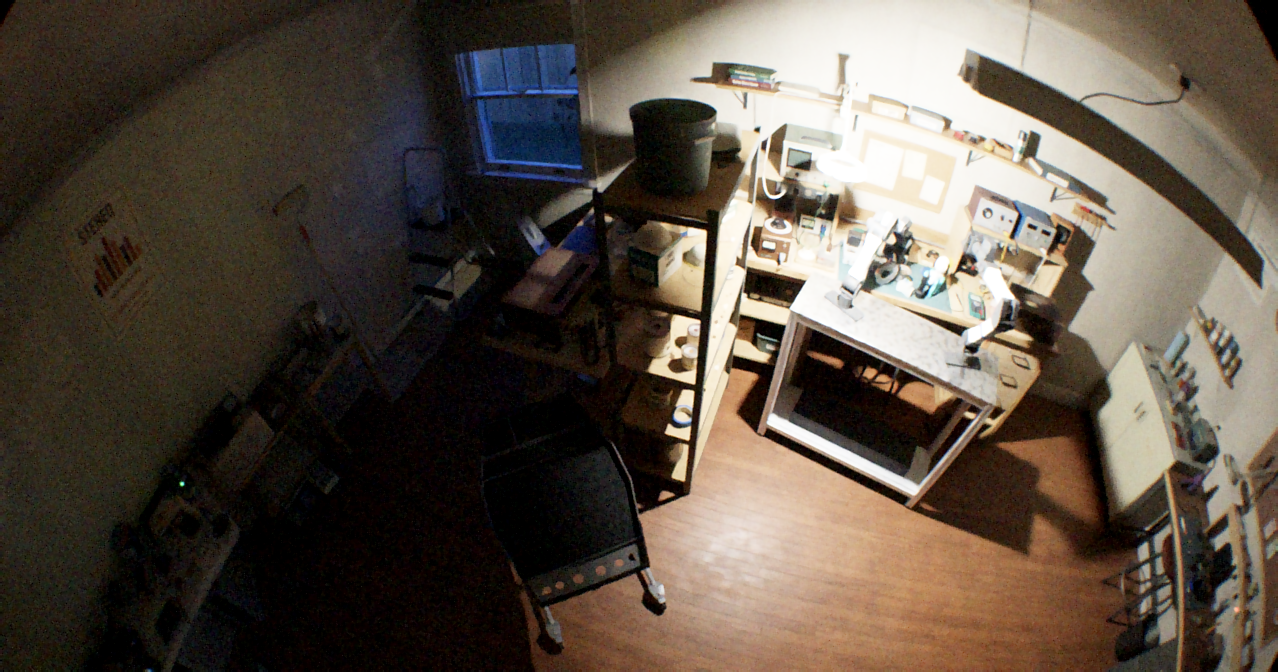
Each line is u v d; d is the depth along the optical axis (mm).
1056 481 2129
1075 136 527
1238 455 727
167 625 1046
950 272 2156
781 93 1966
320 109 2062
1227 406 924
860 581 1978
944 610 1779
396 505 2375
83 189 801
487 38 2415
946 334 1799
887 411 2665
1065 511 1971
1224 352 1002
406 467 2548
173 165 1291
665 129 1165
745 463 2504
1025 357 1888
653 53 2247
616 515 1585
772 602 1967
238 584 1733
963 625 1695
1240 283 798
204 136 1408
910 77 1771
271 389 2147
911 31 1592
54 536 700
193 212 1505
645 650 1853
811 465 2462
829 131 2138
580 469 1715
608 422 2415
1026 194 1836
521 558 1480
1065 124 532
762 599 1983
